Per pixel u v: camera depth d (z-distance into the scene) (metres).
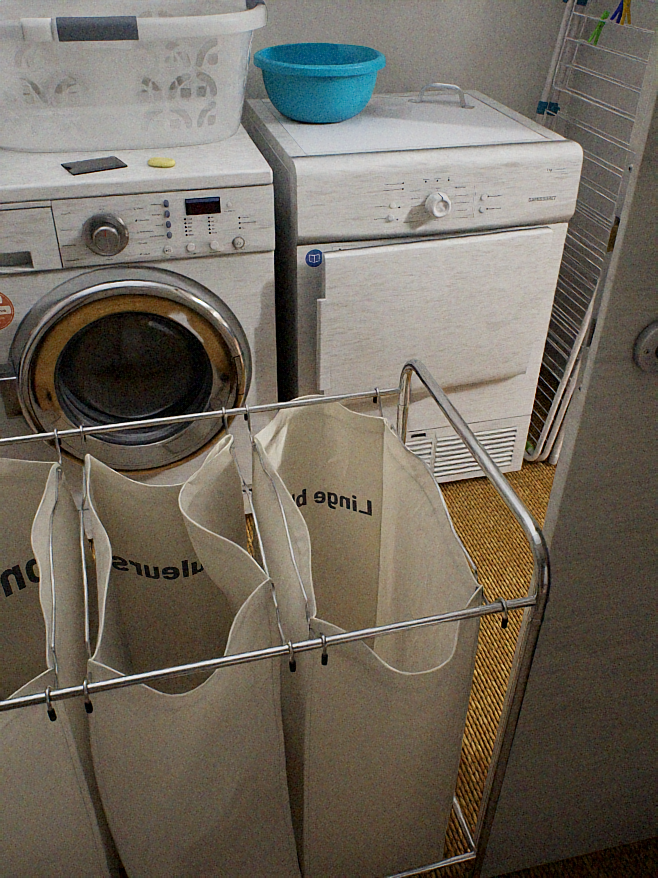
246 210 1.484
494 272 1.667
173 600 1.142
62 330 1.499
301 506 1.228
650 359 0.704
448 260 1.617
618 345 0.699
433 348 1.726
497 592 1.752
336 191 1.514
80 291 1.466
